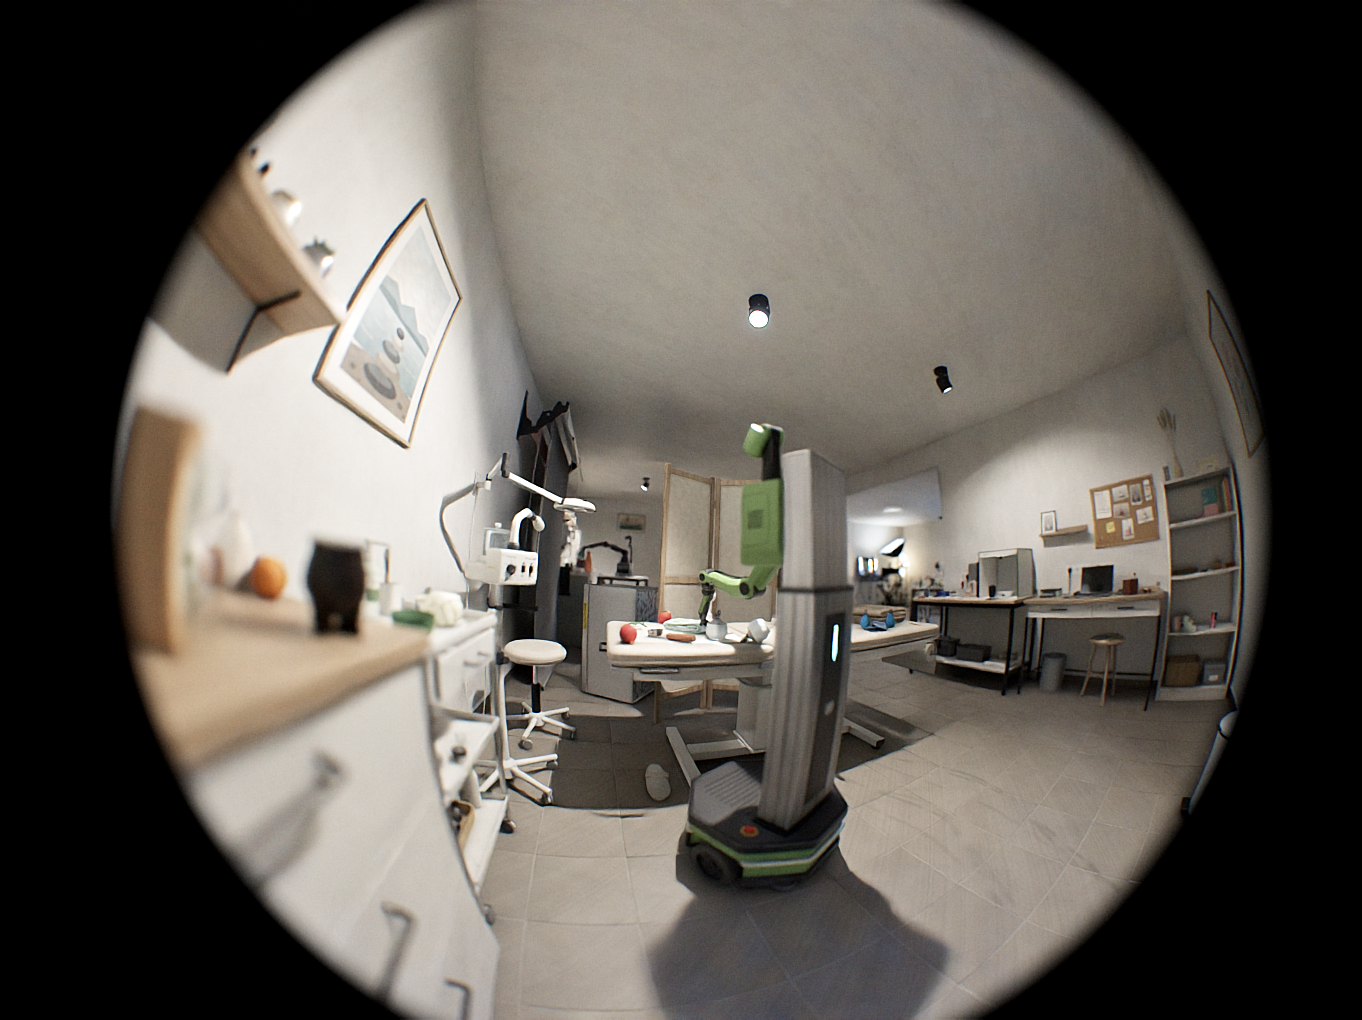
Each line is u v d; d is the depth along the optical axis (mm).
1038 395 1908
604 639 2336
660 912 508
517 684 2259
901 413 2799
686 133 736
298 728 110
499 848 644
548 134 672
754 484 998
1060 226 538
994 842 482
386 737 235
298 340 336
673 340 2118
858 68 335
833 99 500
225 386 166
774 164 849
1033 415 2040
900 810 871
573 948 327
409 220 523
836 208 1010
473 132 538
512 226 1108
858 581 8829
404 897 120
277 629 171
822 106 543
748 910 514
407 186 439
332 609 228
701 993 220
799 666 753
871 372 2250
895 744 1439
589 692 2304
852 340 1928
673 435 3794
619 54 371
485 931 226
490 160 719
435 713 764
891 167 724
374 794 175
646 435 3817
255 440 279
